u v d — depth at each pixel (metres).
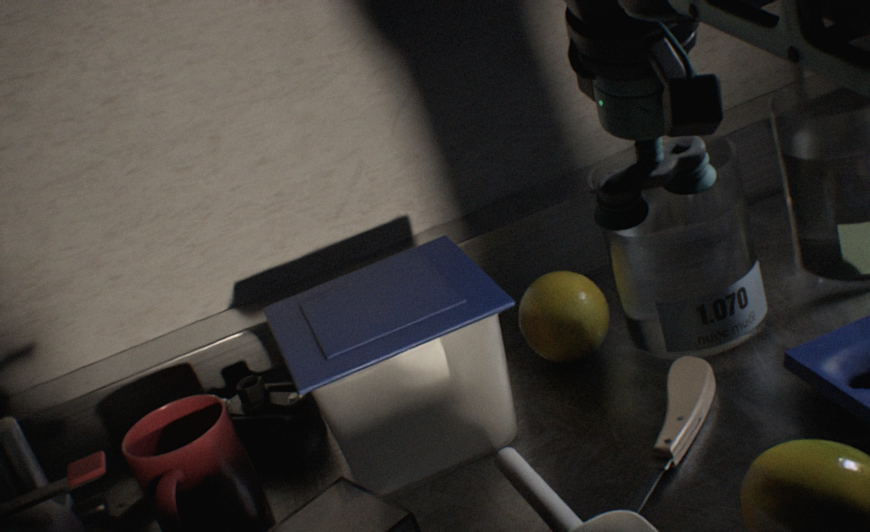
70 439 0.969
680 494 0.731
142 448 0.842
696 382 0.814
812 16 0.354
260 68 0.979
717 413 0.800
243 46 0.969
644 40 0.547
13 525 0.619
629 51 0.552
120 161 0.970
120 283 1.004
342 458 0.894
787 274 0.951
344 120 1.016
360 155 1.031
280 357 1.003
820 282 0.923
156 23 0.942
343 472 0.875
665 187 0.661
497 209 1.065
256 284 1.042
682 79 0.508
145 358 0.991
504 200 1.081
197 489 0.798
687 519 0.707
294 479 0.887
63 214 0.970
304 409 0.904
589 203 1.045
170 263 1.012
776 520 0.604
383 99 1.021
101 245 0.988
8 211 0.956
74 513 0.711
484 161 1.070
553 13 1.043
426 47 1.017
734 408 0.799
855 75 0.338
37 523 0.621
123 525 0.885
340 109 1.012
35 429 0.957
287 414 0.902
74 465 0.632
